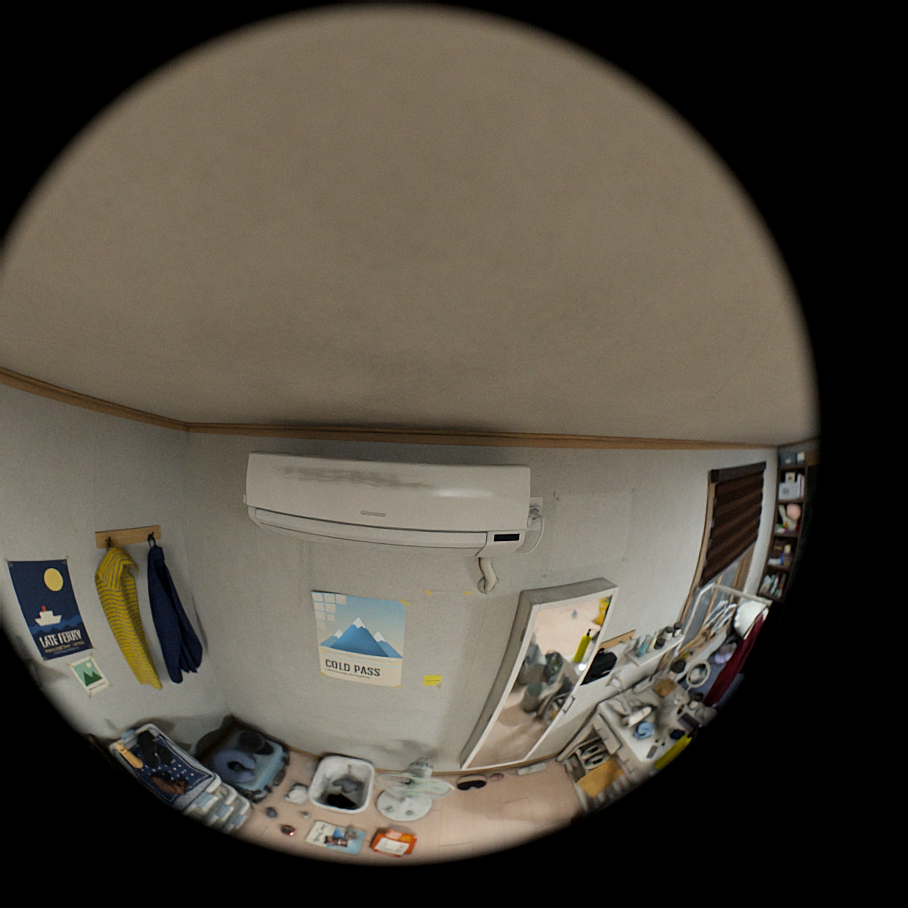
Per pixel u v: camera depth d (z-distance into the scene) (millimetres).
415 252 130
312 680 746
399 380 375
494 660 670
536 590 689
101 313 125
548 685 499
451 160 64
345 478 655
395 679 709
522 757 365
